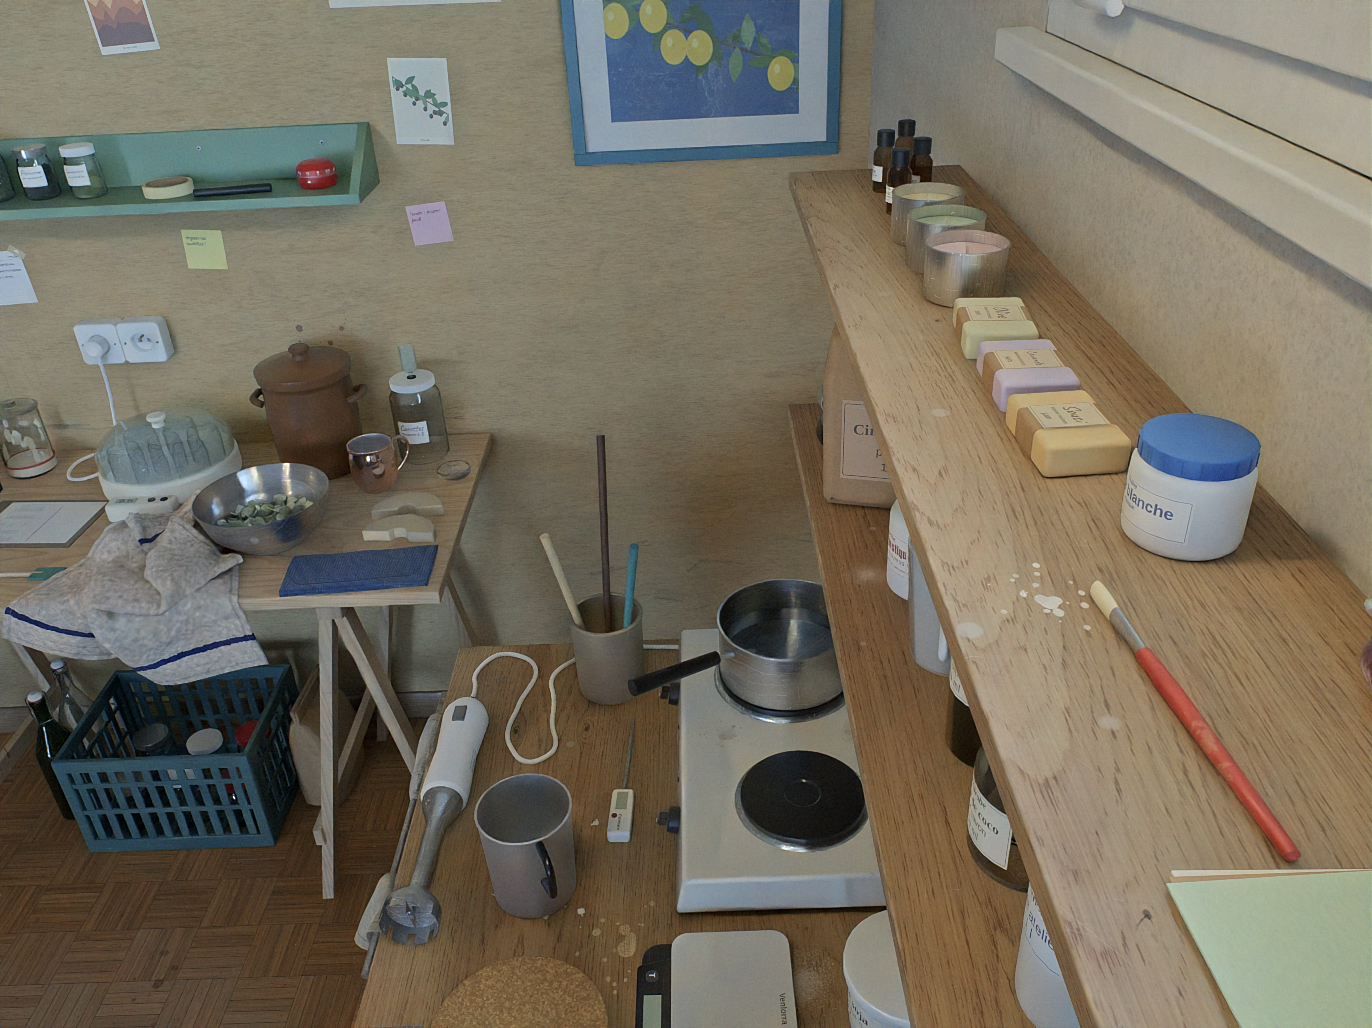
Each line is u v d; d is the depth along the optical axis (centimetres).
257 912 221.3
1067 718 46.8
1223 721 46.2
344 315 220.0
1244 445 54.8
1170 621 52.3
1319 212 52.3
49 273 215.4
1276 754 44.4
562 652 165.6
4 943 217.4
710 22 192.8
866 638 101.4
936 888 76.6
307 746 237.0
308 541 196.8
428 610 256.2
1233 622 52.0
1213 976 35.6
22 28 193.3
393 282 216.7
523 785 126.4
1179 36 74.3
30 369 225.5
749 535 246.4
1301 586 54.3
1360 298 55.2
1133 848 40.6
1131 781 43.5
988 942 72.6
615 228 211.5
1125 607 53.4
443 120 201.3
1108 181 87.8
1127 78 79.5
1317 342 59.2
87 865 234.0
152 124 201.5
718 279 216.7
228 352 223.9
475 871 130.0
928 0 149.6
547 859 115.6
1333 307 57.6
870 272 97.9
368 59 196.1
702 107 199.9
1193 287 73.6
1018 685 48.8
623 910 124.2
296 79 197.7
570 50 193.8
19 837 241.8
